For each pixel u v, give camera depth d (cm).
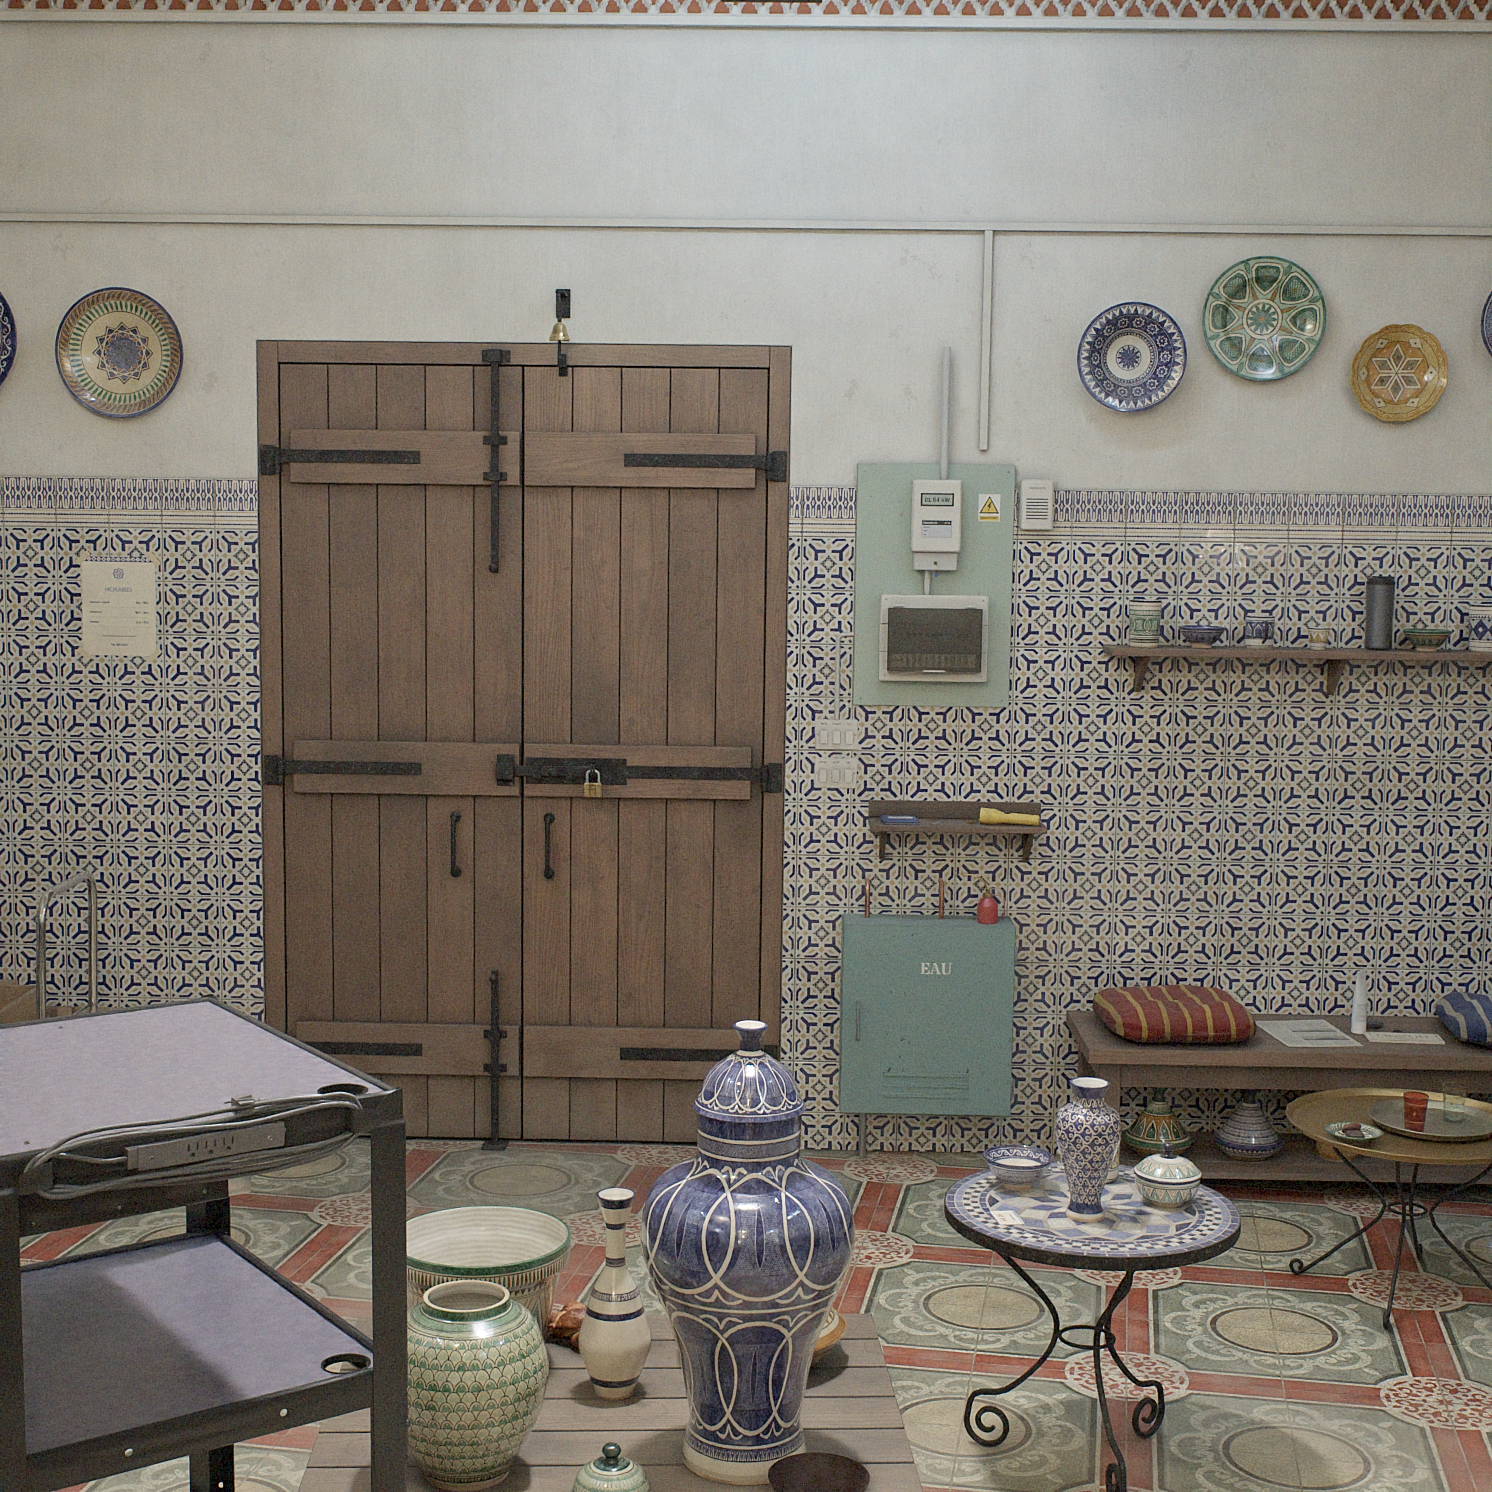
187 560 592.2
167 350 581.7
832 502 585.9
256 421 588.2
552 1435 389.0
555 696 595.0
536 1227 429.7
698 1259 358.9
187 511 590.6
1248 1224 547.8
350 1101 274.6
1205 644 576.5
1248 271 572.2
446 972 604.9
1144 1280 506.7
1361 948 596.5
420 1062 605.8
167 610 593.9
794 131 575.5
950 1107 587.7
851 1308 486.4
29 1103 273.9
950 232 577.5
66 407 588.9
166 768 599.3
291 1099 270.0
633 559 590.2
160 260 583.7
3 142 581.1
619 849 599.7
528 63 575.2
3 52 578.3
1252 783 592.0
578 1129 609.2
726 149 576.5
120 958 605.8
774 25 570.0
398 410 587.0
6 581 594.0
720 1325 362.0
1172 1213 398.3
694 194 578.1
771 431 584.9
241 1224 537.8
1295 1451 414.8
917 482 577.8
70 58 578.0
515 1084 608.2
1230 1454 412.9
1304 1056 555.4
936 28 571.0
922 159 575.5
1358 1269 515.9
